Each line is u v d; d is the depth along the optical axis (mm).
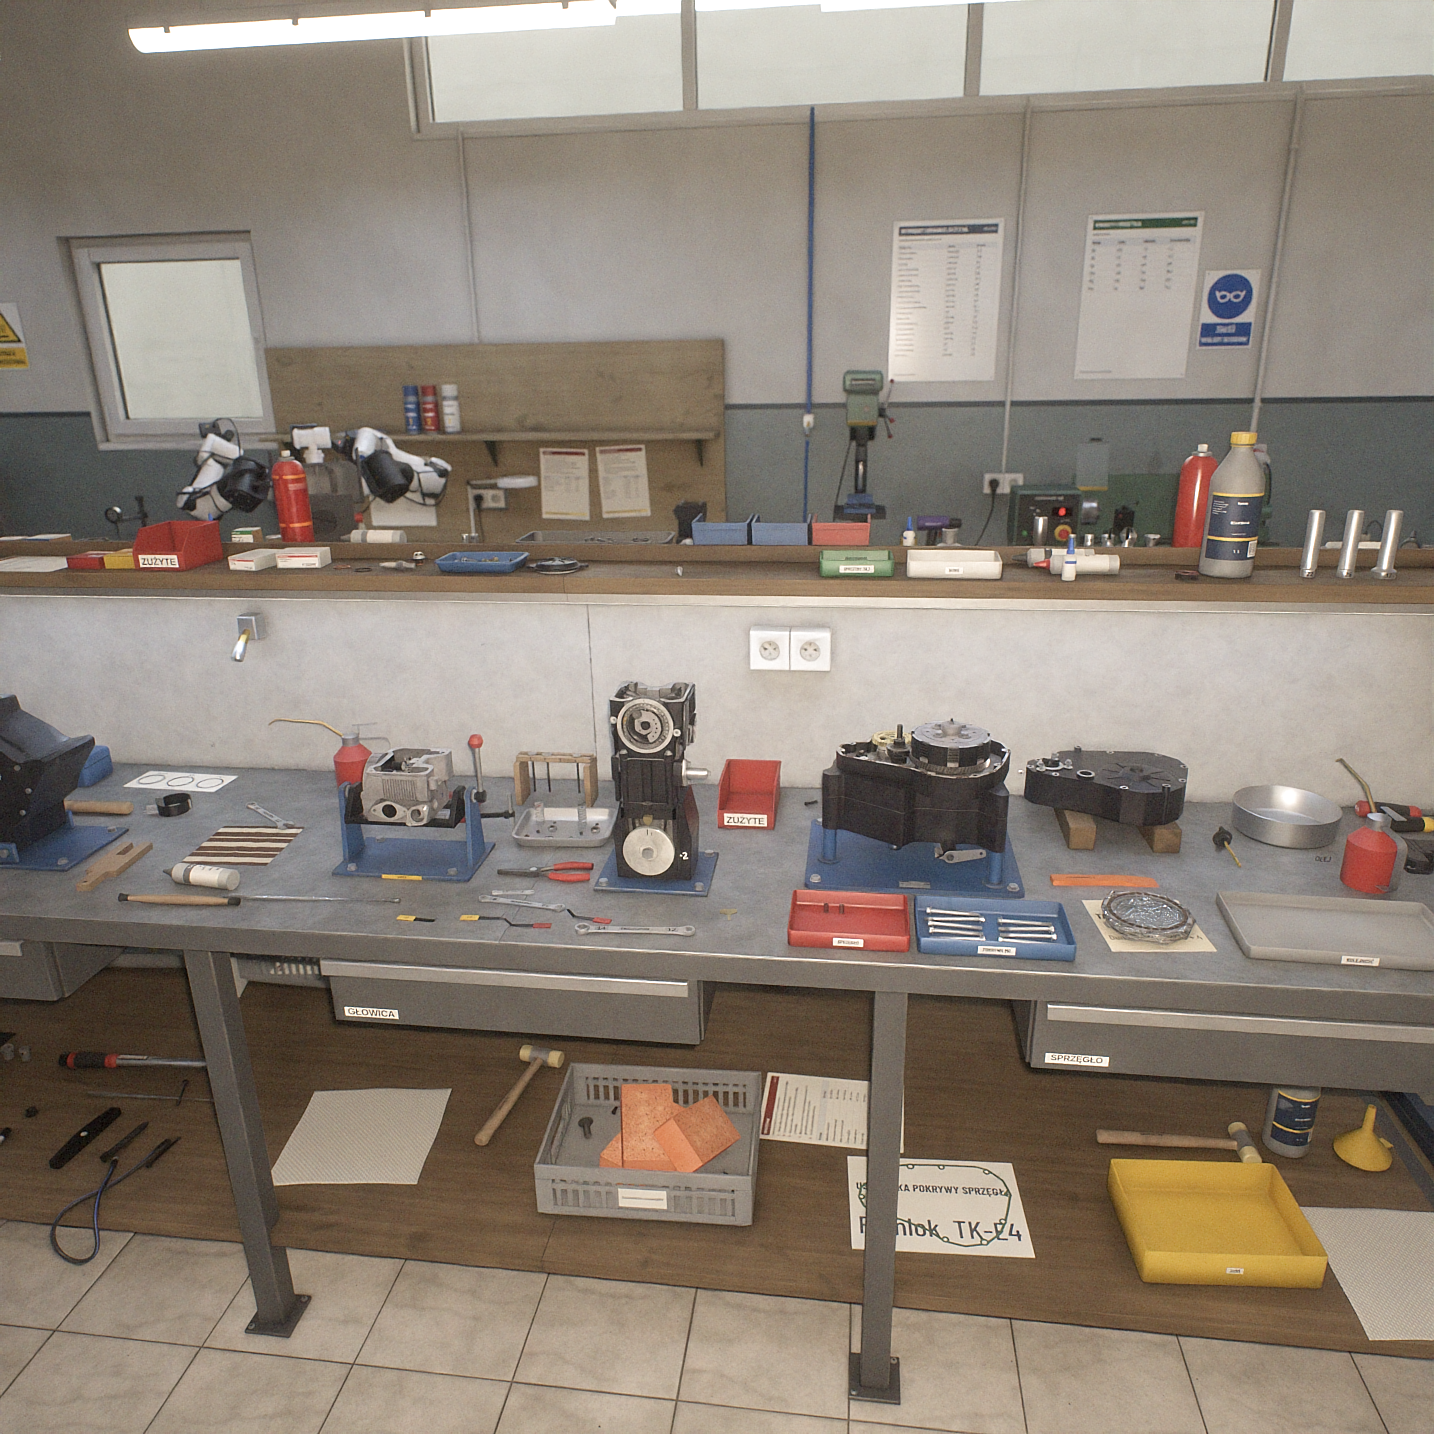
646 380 4431
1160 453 4293
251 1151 1896
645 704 1664
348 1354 1970
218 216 4479
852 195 4135
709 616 2065
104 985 2749
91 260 4665
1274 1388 1874
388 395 4595
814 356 4347
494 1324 2025
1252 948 1526
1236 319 4097
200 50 4276
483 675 2168
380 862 1857
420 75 4269
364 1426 1837
